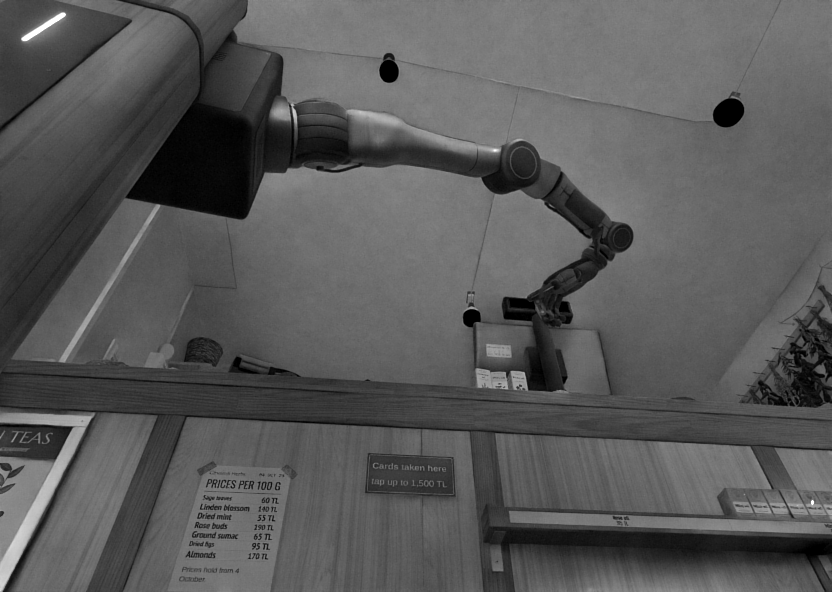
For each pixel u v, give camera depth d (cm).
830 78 307.0
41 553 85.0
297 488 97.7
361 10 279.1
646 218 365.5
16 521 87.6
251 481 97.5
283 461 101.2
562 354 157.5
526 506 100.4
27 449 96.6
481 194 350.8
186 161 86.1
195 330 408.4
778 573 96.7
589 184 347.7
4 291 38.1
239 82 90.2
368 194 349.0
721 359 459.4
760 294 412.4
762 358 426.7
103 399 105.6
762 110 318.3
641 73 302.9
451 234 370.5
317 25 283.2
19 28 56.7
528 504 100.7
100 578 83.1
